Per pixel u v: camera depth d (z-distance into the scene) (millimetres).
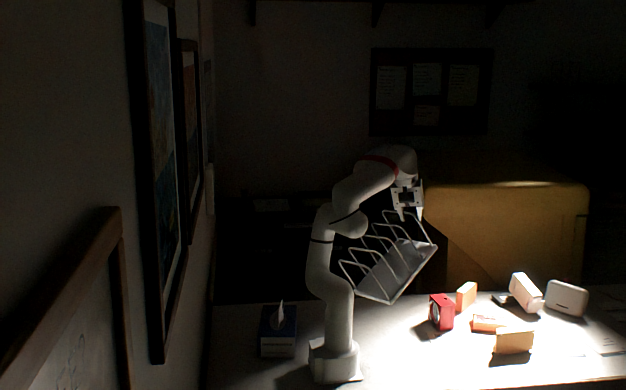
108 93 578
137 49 682
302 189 3700
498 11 3407
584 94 3799
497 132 3783
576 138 3872
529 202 2303
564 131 3781
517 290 2071
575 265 2369
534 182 2304
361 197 1517
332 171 3697
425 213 2323
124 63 665
